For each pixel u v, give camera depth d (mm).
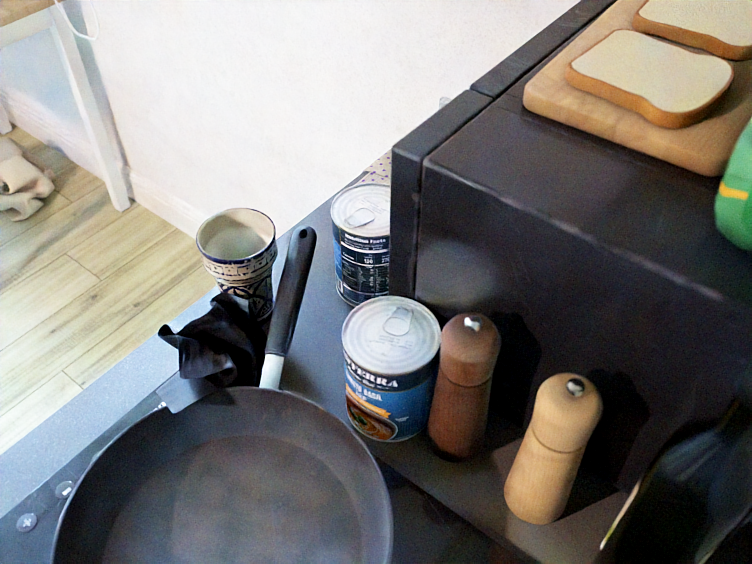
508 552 577
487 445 654
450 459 634
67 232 2210
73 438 662
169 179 2088
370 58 1259
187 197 2081
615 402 541
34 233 2208
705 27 603
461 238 544
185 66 1667
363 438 661
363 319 619
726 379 456
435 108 1229
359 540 581
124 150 2174
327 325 758
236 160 1772
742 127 519
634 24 625
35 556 577
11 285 2050
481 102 577
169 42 1650
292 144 1573
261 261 675
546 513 581
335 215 718
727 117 529
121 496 604
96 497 586
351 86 1335
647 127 520
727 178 426
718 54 592
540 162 517
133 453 615
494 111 564
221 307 668
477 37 1084
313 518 594
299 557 571
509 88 590
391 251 617
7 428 1710
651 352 485
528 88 559
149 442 624
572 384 486
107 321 1950
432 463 642
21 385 1800
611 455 584
